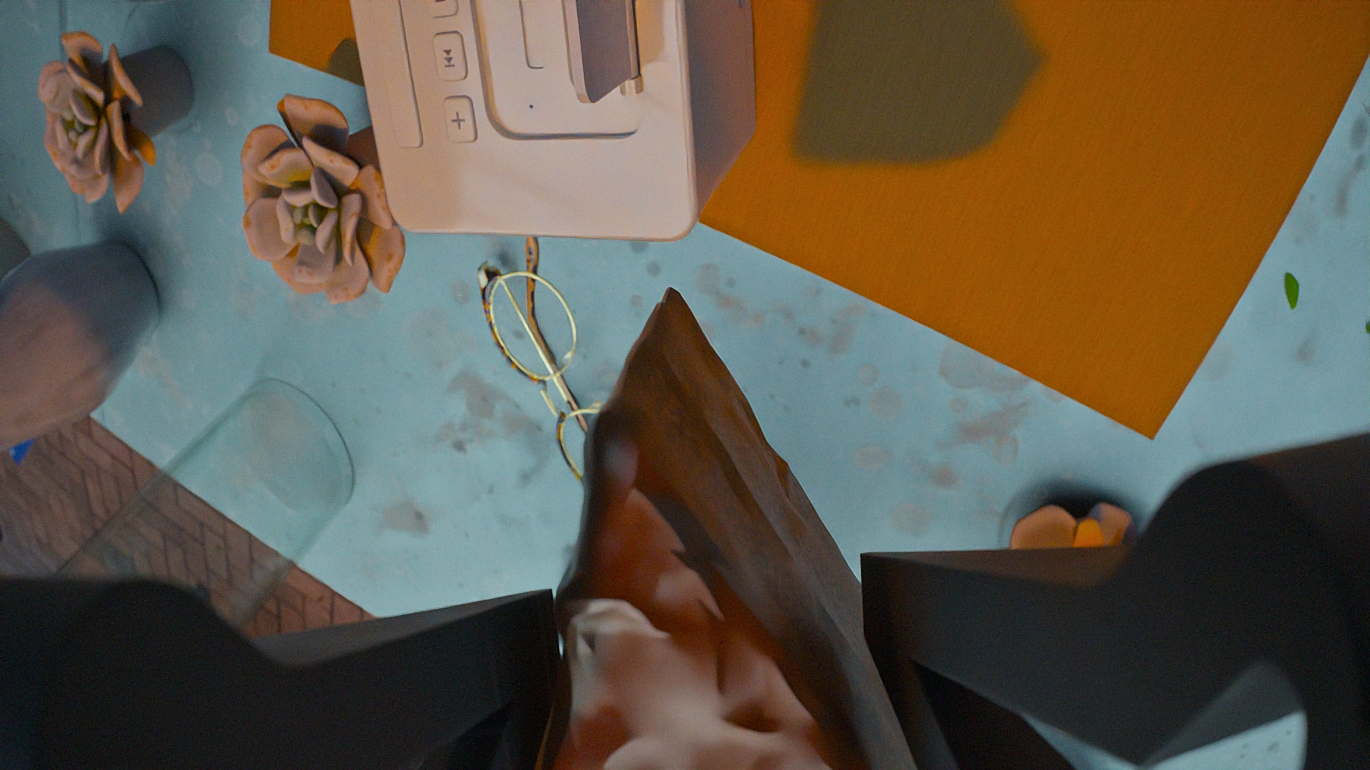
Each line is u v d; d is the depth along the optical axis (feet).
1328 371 0.925
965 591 0.215
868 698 0.310
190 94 1.300
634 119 0.786
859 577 1.360
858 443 1.233
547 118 0.814
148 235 1.524
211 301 1.552
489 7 0.771
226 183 1.384
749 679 0.234
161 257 1.542
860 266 1.094
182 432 1.817
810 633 0.286
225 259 1.479
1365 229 0.824
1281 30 0.763
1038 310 1.039
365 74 0.839
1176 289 0.958
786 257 1.123
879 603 0.302
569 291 1.264
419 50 0.805
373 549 1.763
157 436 1.870
